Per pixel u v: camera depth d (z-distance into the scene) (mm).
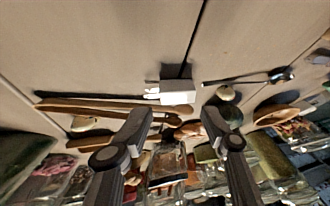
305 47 132
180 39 95
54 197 190
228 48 112
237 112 168
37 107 109
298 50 133
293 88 207
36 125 144
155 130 230
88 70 100
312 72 177
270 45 119
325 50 143
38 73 94
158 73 118
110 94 128
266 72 154
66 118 145
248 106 229
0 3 61
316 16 104
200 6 80
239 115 168
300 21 104
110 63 99
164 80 122
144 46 94
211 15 86
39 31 73
